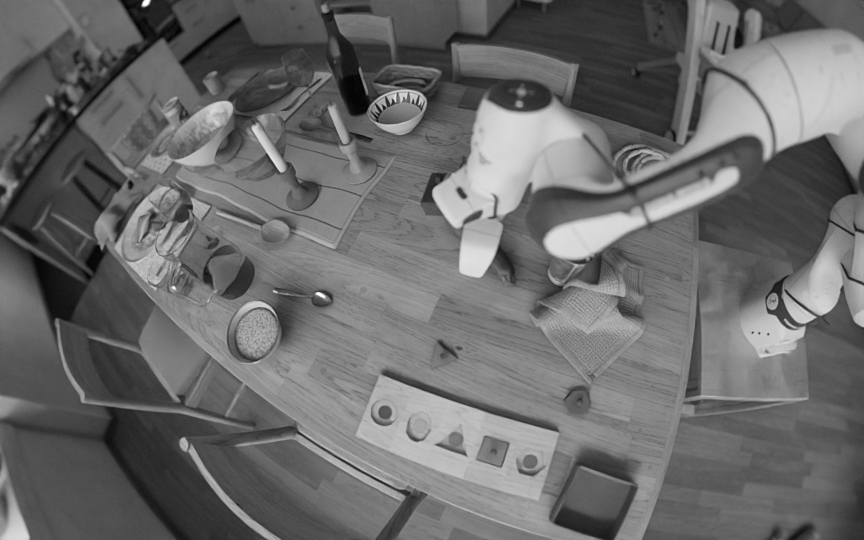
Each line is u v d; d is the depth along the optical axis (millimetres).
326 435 462
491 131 331
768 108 180
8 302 1053
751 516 706
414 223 645
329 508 964
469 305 554
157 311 914
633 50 2272
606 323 492
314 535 391
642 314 512
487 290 564
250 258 642
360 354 526
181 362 817
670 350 474
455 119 791
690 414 902
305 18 2417
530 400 467
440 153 734
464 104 805
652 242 577
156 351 838
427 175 704
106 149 1522
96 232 717
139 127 1053
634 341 487
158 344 850
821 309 356
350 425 469
